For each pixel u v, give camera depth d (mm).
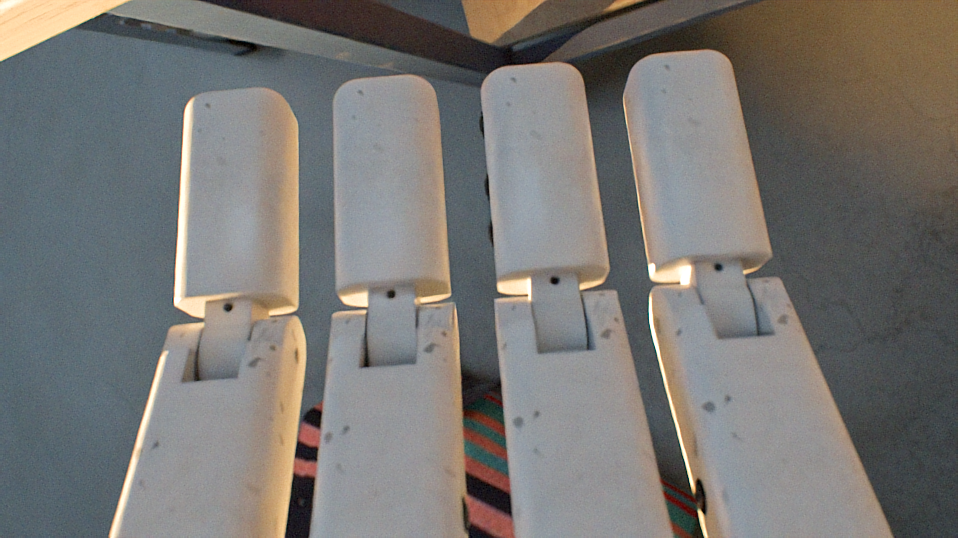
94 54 1419
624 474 73
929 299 969
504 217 92
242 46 1256
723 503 72
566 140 94
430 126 97
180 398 82
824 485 71
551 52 895
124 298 1466
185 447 78
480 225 1180
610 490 72
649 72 98
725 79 97
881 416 1006
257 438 79
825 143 990
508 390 82
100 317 1495
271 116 98
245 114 97
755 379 79
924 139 949
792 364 80
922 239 963
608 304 89
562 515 71
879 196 975
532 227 91
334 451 77
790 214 1016
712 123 94
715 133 94
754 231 90
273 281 91
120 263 1459
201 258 91
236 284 90
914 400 989
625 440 76
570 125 95
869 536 68
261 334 90
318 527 72
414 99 97
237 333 90
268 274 91
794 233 1017
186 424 80
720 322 88
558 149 94
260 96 98
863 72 964
